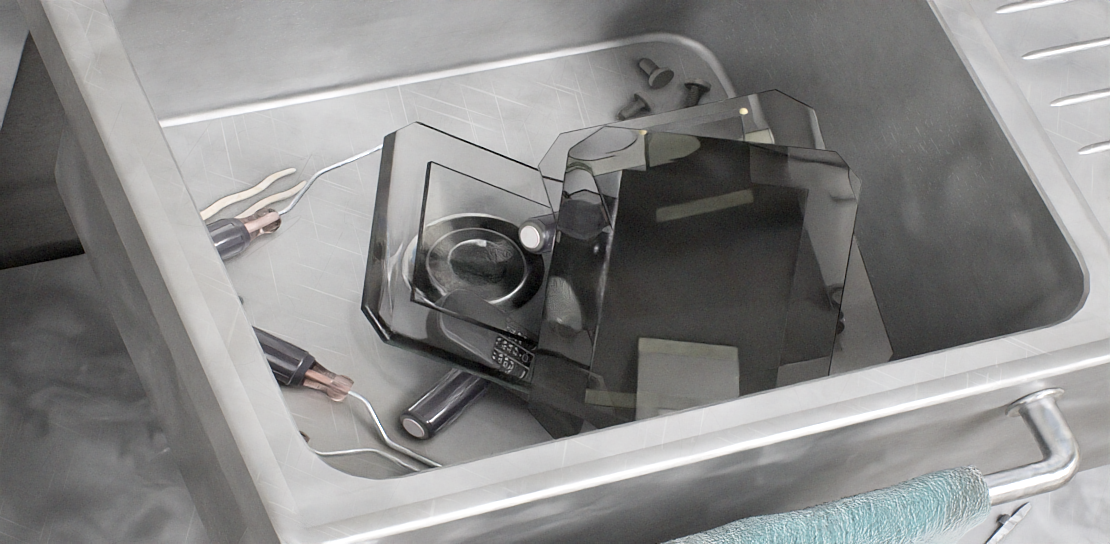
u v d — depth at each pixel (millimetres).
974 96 2178
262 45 2258
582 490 1923
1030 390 2073
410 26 2313
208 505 2116
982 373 2039
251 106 2336
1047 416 2082
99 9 2011
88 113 1973
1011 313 2198
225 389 1887
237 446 1873
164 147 1969
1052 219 2130
